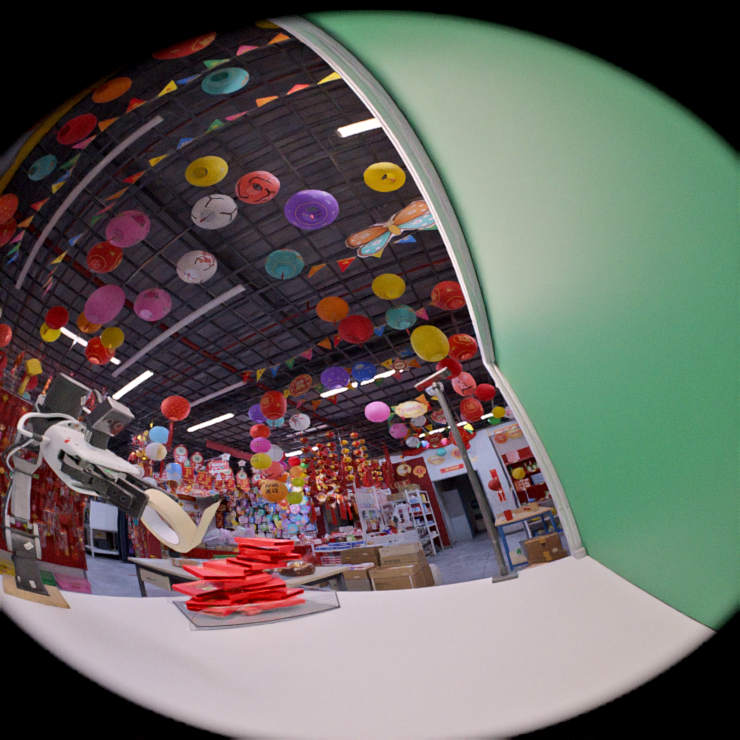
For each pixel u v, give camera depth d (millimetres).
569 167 97
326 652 198
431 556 4671
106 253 1183
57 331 1508
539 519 3563
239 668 118
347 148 1216
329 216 1273
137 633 131
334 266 3156
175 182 1674
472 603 345
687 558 80
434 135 200
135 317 3127
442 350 2588
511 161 143
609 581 216
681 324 96
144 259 2363
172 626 209
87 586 1018
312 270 2022
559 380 361
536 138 93
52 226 871
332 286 2370
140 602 285
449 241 423
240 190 1061
